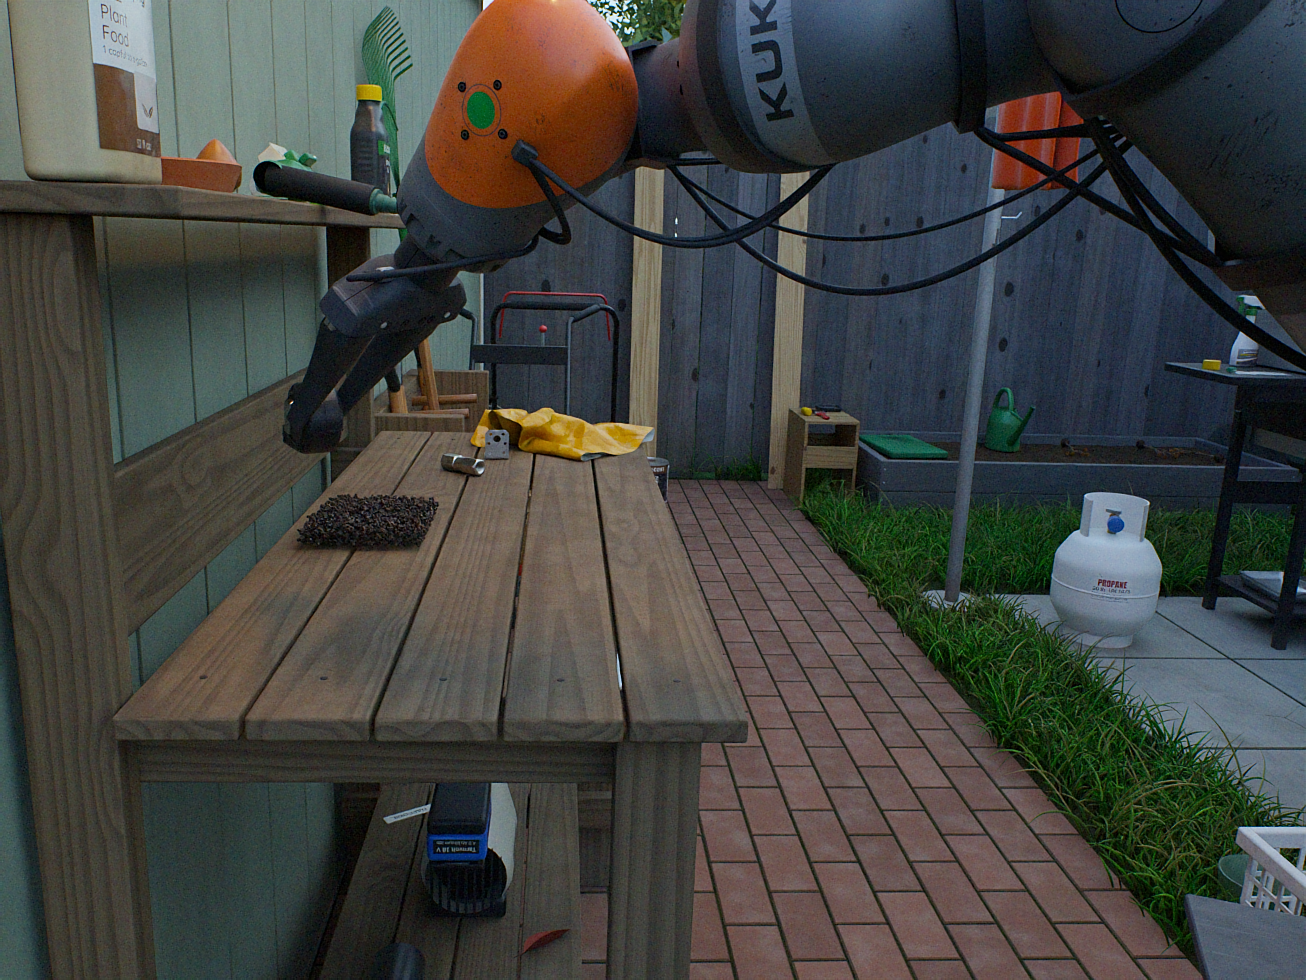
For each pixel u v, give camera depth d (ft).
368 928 5.074
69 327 2.316
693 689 2.719
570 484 4.932
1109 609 10.755
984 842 7.326
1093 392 18.377
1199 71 1.620
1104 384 18.349
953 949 6.199
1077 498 15.876
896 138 2.155
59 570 2.443
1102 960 6.145
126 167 2.248
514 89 2.277
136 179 2.300
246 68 4.389
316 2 5.594
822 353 17.968
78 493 2.403
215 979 4.193
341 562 3.673
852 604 12.138
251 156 4.481
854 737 8.834
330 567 3.609
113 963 2.692
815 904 6.579
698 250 17.457
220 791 4.226
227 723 2.484
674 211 17.284
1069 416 18.453
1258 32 1.573
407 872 5.530
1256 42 1.580
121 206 2.201
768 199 17.313
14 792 2.603
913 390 18.204
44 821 2.590
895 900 6.647
